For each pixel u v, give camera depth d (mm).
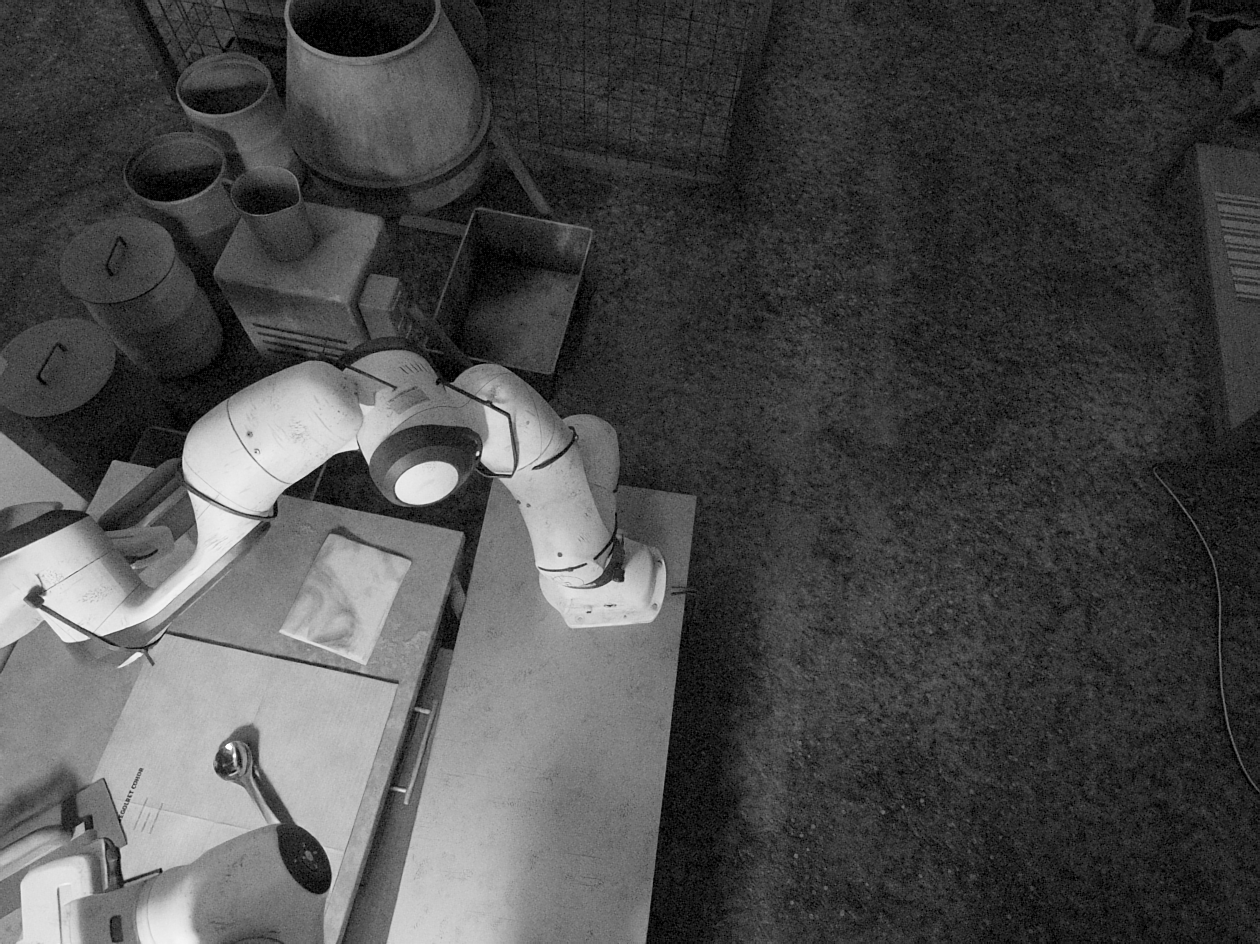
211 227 2459
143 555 1062
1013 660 2261
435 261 2755
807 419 2555
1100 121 3155
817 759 2132
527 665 1463
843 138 3065
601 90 3121
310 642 1348
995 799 2108
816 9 3364
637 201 2898
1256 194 2682
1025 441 2552
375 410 925
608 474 1213
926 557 2378
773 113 3105
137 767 1259
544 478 1077
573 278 2745
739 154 2720
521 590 1520
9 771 1254
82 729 1283
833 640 2265
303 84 1773
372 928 1758
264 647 1347
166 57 2867
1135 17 3383
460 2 2102
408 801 1380
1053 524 2437
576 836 1349
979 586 2347
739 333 2680
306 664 1338
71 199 2805
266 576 1397
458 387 987
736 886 2001
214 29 2999
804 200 2930
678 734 2145
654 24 3288
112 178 2850
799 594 2317
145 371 2508
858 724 2173
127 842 1215
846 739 2156
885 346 2681
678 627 1502
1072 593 2349
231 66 2642
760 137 3051
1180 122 3169
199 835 1223
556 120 3047
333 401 880
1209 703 2232
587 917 1301
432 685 1975
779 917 1976
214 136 2558
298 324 1737
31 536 890
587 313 2690
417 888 1309
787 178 2971
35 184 2826
